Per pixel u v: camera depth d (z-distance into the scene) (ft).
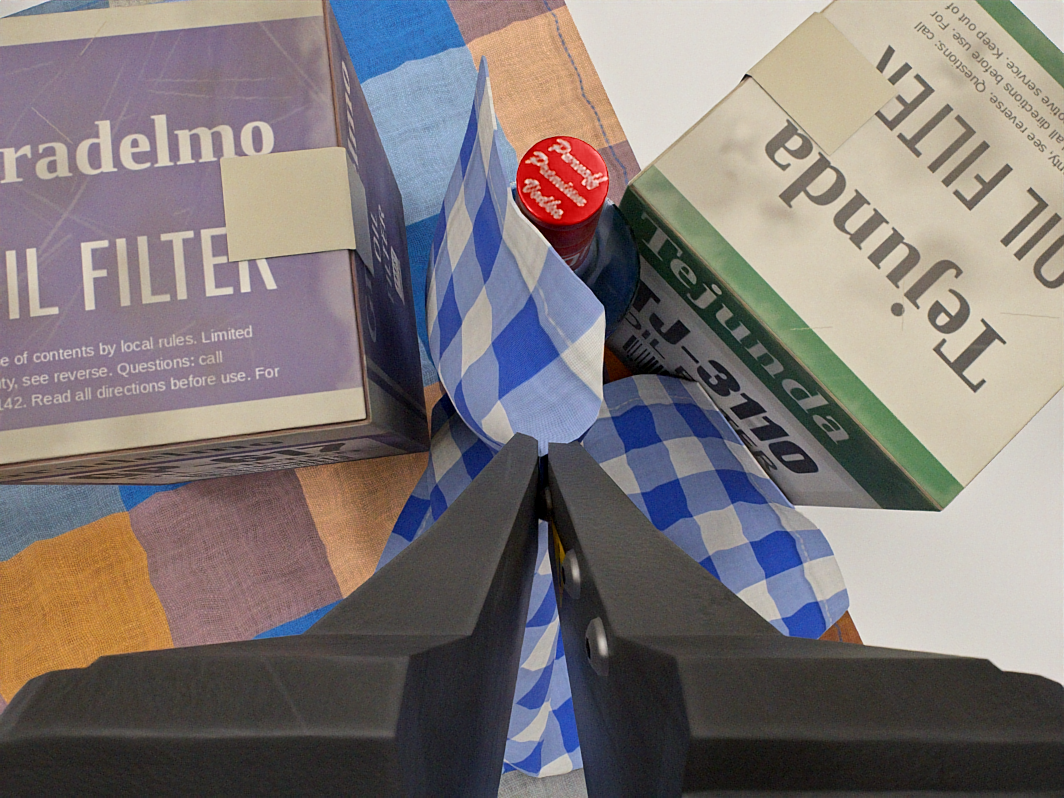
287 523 0.855
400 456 0.868
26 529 0.843
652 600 0.254
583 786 0.837
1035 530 0.891
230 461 0.647
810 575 0.816
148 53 0.516
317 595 0.848
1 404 0.486
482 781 0.280
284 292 0.501
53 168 0.504
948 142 0.533
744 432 0.711
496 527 0.299
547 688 0.658
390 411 0.586
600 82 0.927
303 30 0.522
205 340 0.496
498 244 0.440
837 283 0.516
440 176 0.906
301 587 0.848
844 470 0.585
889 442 0.505
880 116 0.532
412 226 0.898
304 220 0.506
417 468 0.868
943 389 0.512
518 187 0.379
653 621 0.243
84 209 0.502
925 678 0.164
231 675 0.165
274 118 0.514
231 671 0.166
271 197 0.507
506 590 0.299
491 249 0.454
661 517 0.830
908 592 0.877
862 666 0.167
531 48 0.929
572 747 0.781
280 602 0.846
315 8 0.524
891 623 0.873
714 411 0.723
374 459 0.867
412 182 0.904
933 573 0.881
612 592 0.258
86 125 0.509
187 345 0.495
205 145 0.510
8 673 0.825
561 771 0.771
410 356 0.775
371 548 0.854
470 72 0.922
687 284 0.563
